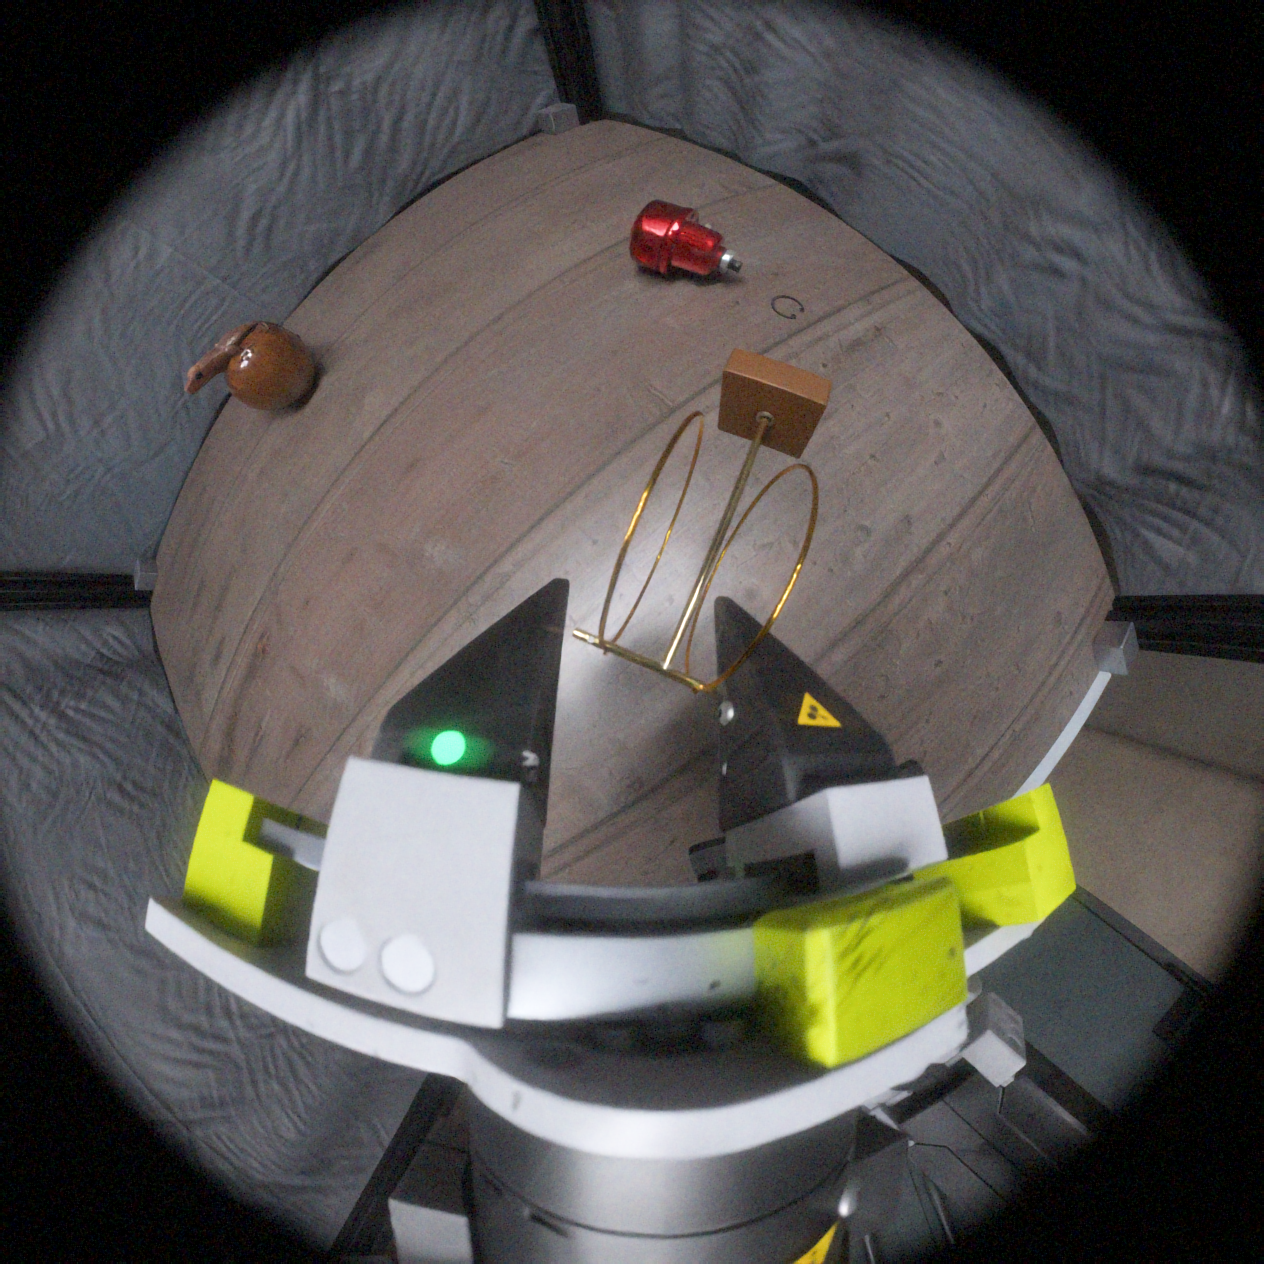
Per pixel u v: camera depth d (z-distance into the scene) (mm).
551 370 214
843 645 211
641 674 224
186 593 272
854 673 211
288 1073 126
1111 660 162
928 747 209
